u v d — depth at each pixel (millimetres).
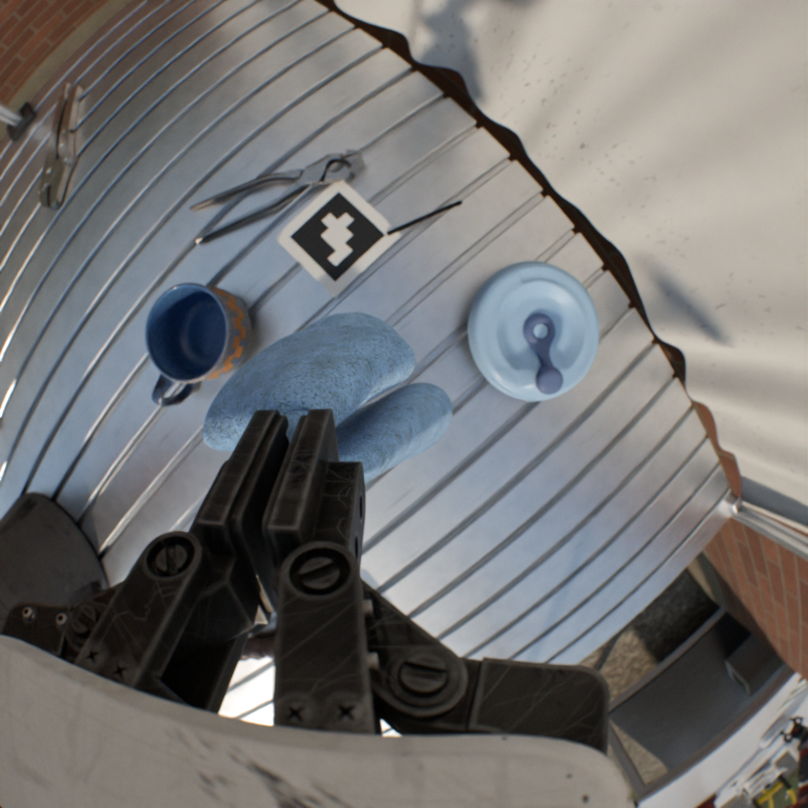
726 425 433
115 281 406
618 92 226
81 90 339
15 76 623
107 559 442
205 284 403
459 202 402
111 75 343
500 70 300
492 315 372
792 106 101
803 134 107
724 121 160
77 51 322
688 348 416
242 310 375
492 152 398
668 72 169
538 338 386
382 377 127
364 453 129
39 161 354
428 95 384
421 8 280
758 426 364
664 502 467
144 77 352
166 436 424
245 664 472
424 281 415
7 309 384
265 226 399
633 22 153
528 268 366
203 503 77
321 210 399
